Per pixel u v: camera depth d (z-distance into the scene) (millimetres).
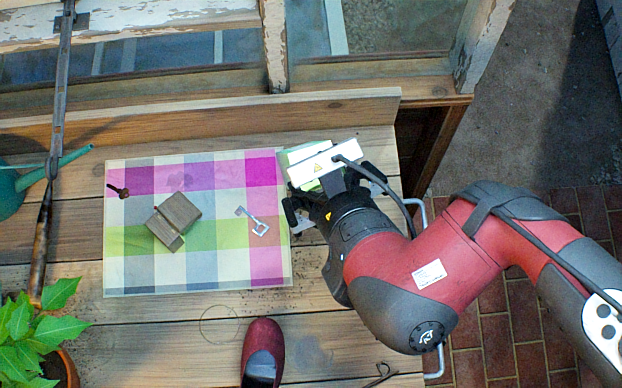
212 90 1282
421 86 1287
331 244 753
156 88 1284
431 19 2449
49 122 1174
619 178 2251
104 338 1179
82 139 1255
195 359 1169
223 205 1259
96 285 1210
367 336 1184
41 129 1195
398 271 639
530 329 2079
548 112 2330
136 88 1284
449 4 2472
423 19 2449
